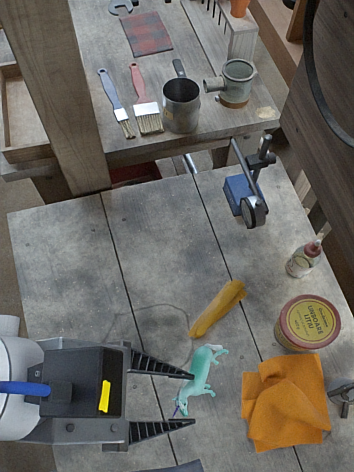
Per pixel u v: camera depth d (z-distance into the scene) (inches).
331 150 27.37
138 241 35.16
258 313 32.98
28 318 32.49
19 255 34.49
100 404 9.80
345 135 23.37
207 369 18.56
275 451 29.05
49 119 27.80
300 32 44.08
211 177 37.67
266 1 47.52
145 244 35.07
